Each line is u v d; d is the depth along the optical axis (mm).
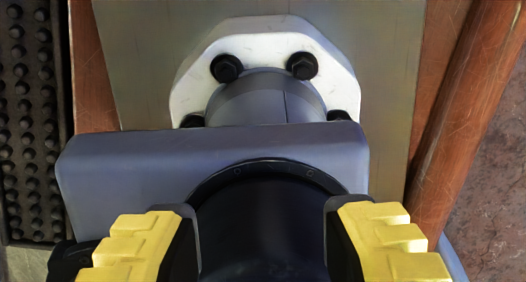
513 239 2010
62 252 308
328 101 413
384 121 476
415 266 105
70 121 511
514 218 1953
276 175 281
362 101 464
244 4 416
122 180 282
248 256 225
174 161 278
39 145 523
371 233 118
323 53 391
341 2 416
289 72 396
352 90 408
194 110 416
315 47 388
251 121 328
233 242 236
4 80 485
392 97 463
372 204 129
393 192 520
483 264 2080
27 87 485
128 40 431
